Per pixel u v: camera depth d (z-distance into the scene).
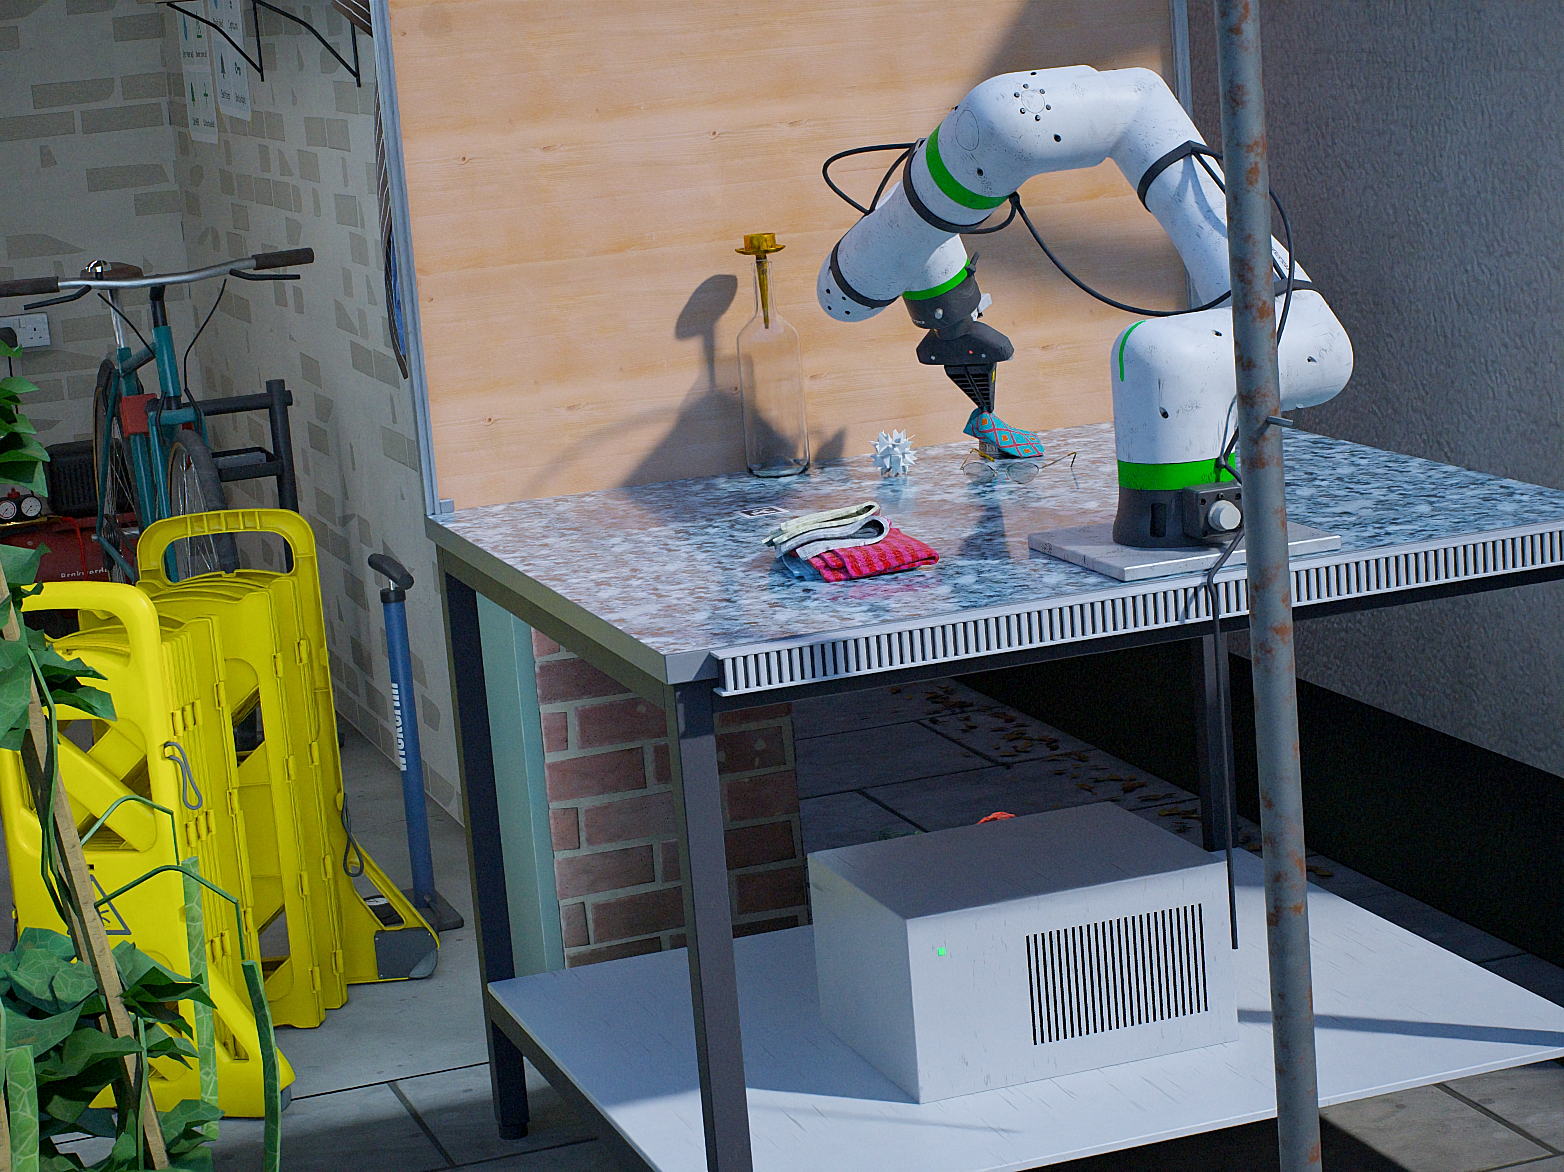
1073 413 4.831
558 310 4.554
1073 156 3.999
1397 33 5.104
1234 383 3.763
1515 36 4.789
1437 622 5.241
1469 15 4.900
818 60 4.622
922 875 4.131
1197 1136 4.459
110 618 5.060
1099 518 4.075
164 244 8.604
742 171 4.610
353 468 6.919
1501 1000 4.190
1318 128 5.384
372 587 6.905
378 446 6.646
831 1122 3.957
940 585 3.742
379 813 6.541
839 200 4.663
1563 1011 4.130
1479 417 5.033
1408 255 5.167
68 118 8.475
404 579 5.588
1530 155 4.796
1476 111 4.919
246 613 5.108
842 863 4.214
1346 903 4.648
